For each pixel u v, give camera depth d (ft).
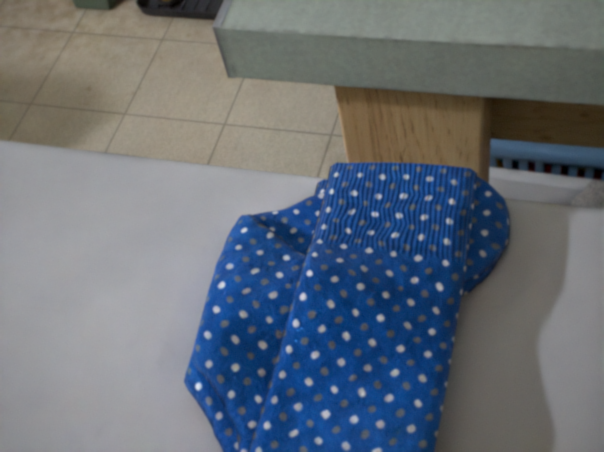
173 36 6.217
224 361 1.029
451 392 1.046
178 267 1.229
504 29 1.404
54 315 1.216
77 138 5.754
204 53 6.052
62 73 6.174
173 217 1.286
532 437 0.998
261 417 0.995
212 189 1.306
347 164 1.209
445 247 1.094
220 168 1.335
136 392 1.120
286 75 1.583
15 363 1.179
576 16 1.392
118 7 6.520
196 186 1.315
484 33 1.406
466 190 1.144
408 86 1.519
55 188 1.362
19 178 1.388
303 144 5.382
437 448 1.008
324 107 5.543
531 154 3.952
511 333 1.080
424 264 1.081
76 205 1.333
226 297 1.061
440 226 1.112
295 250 1.119
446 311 1.054
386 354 1.014
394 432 0.957
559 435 0.995
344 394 0.992
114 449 1.078
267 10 1.535
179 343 1.153
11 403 1.143
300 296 1.043
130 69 6.081
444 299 1.062
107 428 1.096
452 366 1.066
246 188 1.296
